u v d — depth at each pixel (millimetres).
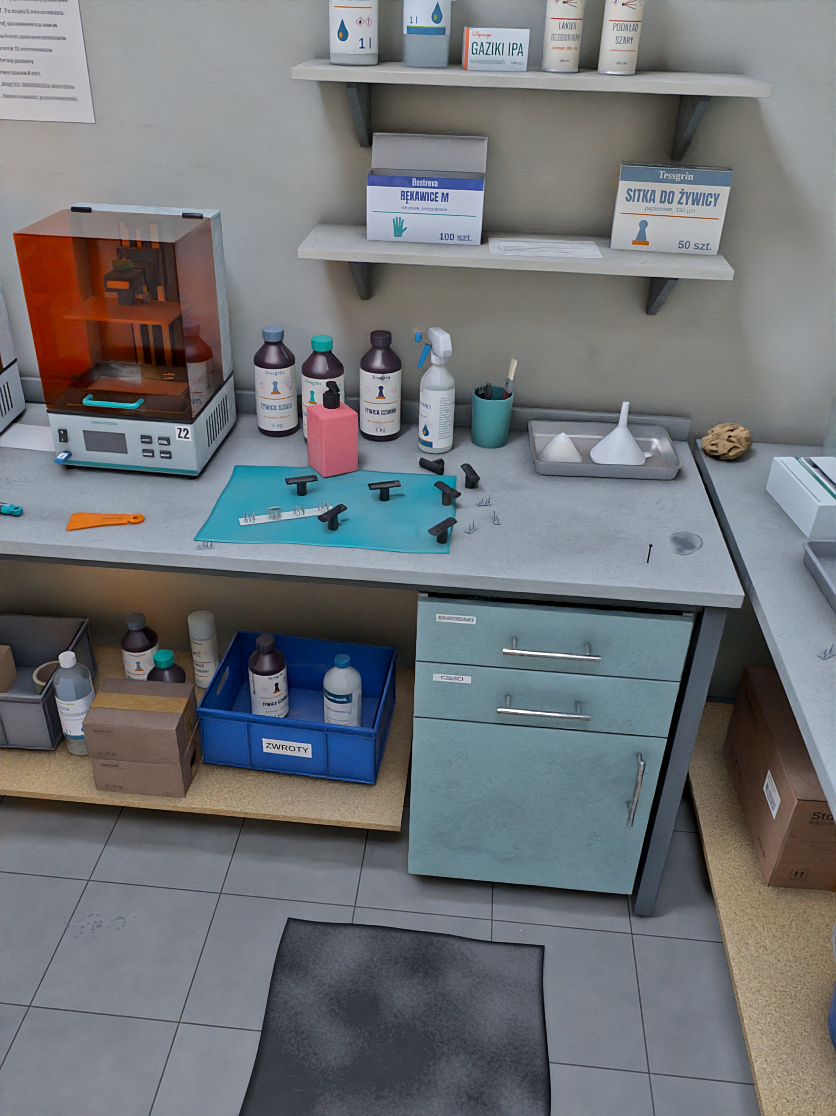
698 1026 1824
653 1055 1772
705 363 1994
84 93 1829
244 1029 1795
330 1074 1720
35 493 1773
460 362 2045
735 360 1984
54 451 1926
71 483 1811
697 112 1602
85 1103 1671
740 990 1687
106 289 1727
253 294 2009
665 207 1740
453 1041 1780
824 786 1202
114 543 1627
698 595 1549
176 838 2185
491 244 1796
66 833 2189
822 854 1824
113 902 2031
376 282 1970
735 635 2351
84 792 2050
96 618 2520
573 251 1765
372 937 1967
